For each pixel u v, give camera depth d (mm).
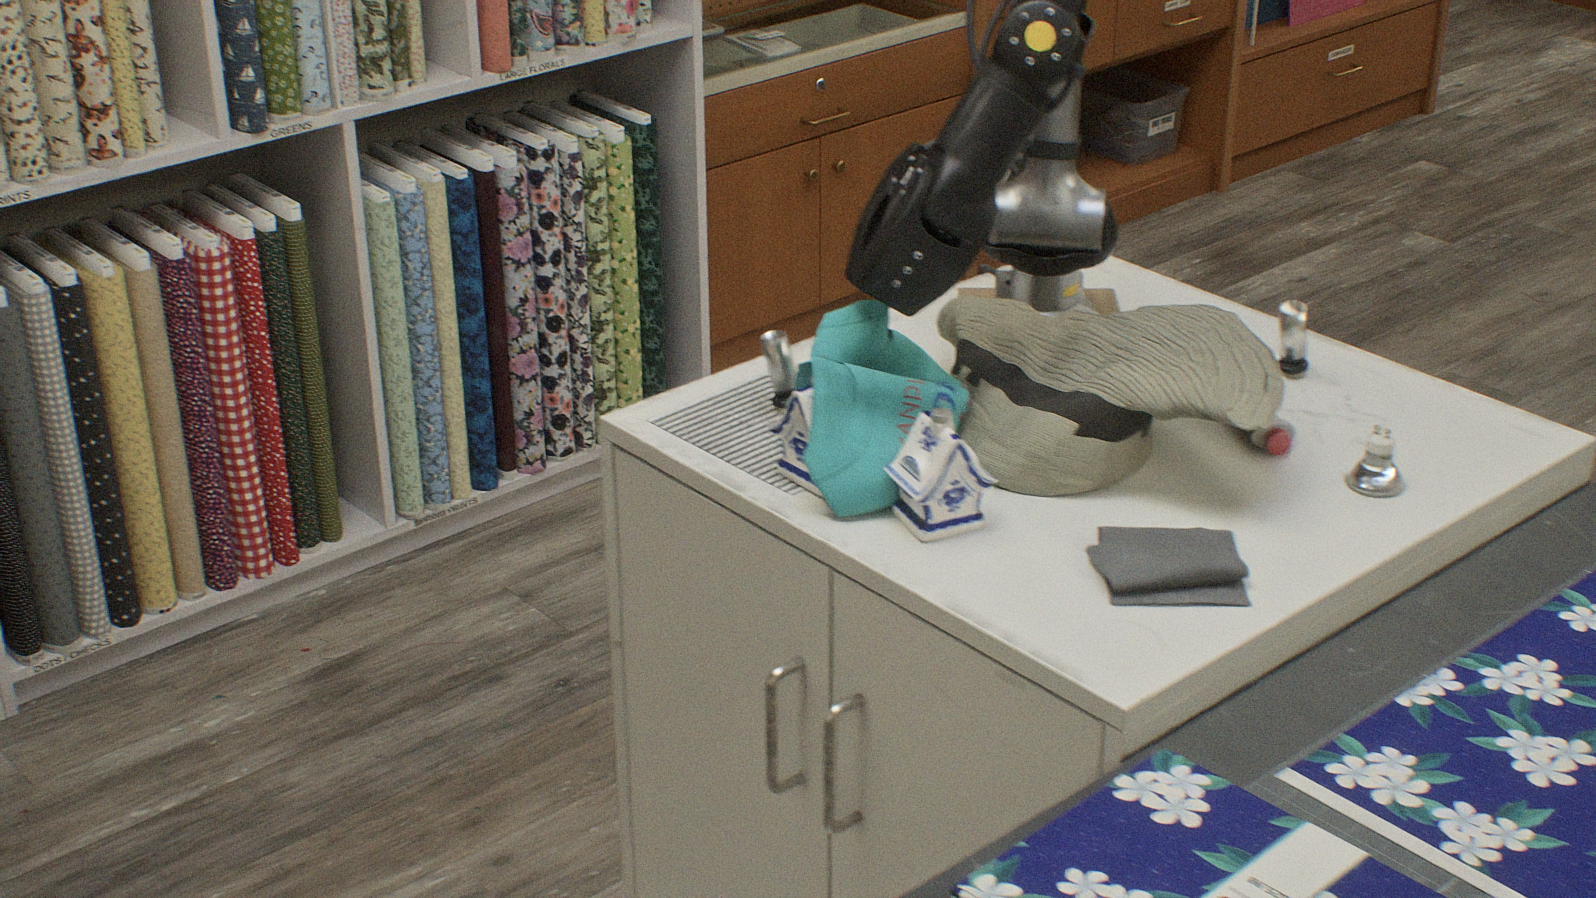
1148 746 1542
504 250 3481
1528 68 5931
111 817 2936
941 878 1387
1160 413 1718
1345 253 4735
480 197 3413
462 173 3367
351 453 3514
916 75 4250
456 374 3484
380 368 3420
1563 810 1447
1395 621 1663
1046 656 1565
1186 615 1615
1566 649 1624
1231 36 4904
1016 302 1936
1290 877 1357
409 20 3227
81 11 2846
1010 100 1706
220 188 3279
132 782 3008
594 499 3739
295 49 3103
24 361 2971
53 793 2985
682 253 3791
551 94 3782
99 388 3063
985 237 1750
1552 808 1449
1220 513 1755
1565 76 5866
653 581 1935
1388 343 4311
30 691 3183
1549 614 1669
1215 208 4982
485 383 3530
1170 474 1815
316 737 3103
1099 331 1858
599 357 3683
